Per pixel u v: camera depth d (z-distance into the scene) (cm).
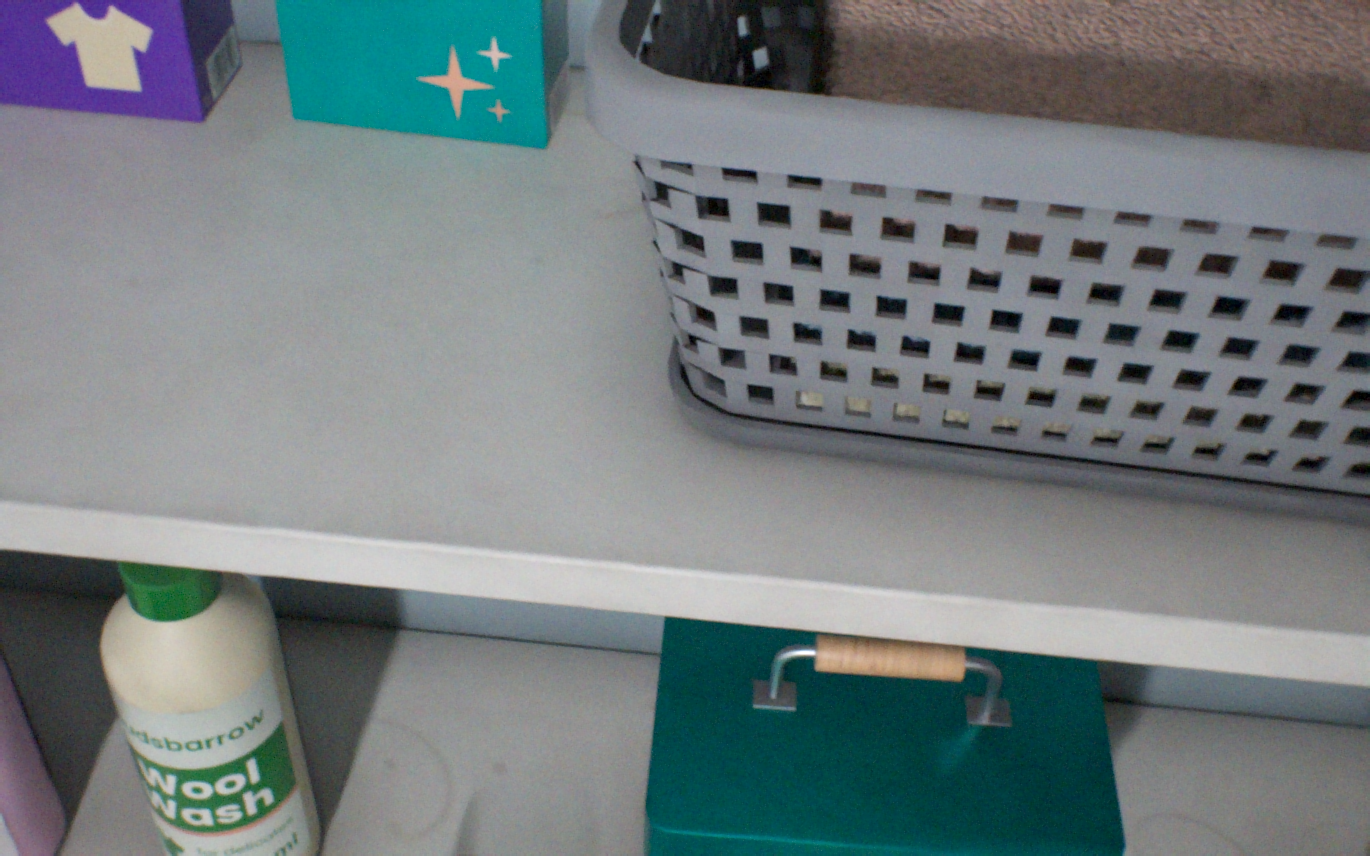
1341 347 40.1
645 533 44.1
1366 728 84.7
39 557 87.6
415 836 78.1
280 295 51.7
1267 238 37.9
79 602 88.8
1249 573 43.6
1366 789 81.8
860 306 41.8
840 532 44.3
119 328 50.2
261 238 54.1
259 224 54.7
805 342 43.3
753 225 40.1
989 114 36.4
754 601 43.5
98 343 49.6
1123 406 43.2
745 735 64.8
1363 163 35.2
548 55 56.7
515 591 44.3
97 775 80.2
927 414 44.8
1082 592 42.9
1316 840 79.4
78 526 44.5
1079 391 43.0
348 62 57.6
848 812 62.2
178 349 49.5
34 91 59.4
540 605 85.8
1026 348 42.0
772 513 44.8
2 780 70.7
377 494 44.9
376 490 45.1
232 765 67.4
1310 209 36.0
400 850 77.4
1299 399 42.1
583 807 79.6
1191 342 43.1
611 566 43.3
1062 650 43.5
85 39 57.6
